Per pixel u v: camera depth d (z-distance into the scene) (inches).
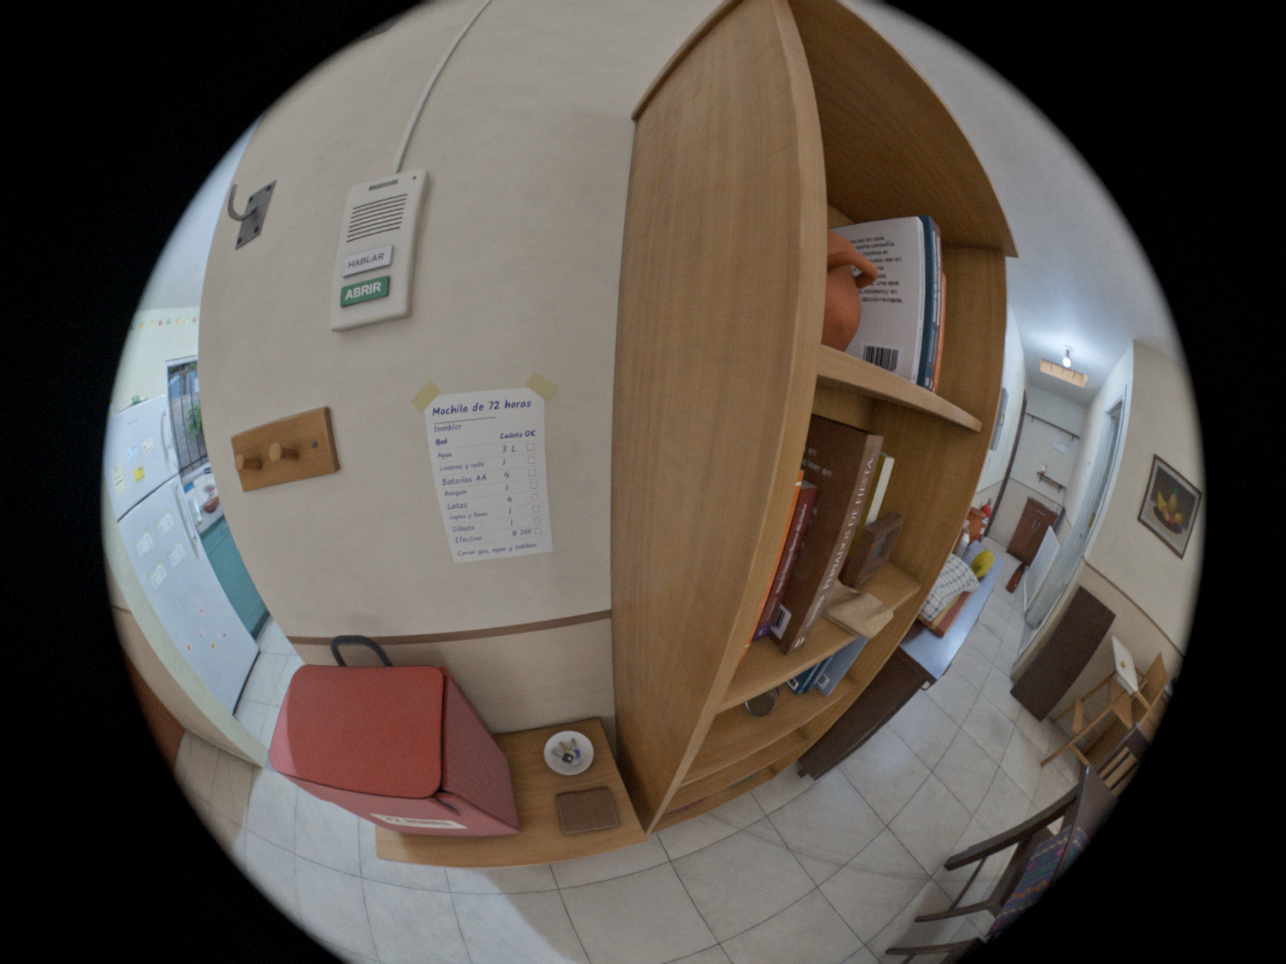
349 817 14.70
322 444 8.66
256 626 32.25
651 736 14.47
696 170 5.14
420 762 8.17
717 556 7.13
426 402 10.84
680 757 10.65
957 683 43.94
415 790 6.88
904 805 24.17
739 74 2.26
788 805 30.44
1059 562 43.00
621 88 6.06
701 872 21.84
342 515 10.74
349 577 11.90
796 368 4.41
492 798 12.12
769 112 2.51
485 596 15.86
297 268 4.84
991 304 9.32
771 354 4.73
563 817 15.19
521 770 18.70
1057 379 47.65
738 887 19.00
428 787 7.28
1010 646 47.67
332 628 12.19
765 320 4.67
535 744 21.30
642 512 11.67
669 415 8.69
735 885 19.37
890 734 38.21
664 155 6.25
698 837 27.13
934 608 22.36
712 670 7.73
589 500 15.95
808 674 21.77
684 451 8.11
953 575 26.61
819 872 18.55
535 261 10.13
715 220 5.15
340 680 9.93
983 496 64.50
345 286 6.24
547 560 16.46
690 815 28.54
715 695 8.14
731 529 6.51
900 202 8.76
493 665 18.14
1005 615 59.86
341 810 14.84
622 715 21.74
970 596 26.90
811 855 21.62
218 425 4.77
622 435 13.06
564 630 19.04
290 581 9.96
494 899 13.82
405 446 11.19
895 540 19.10
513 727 21.94
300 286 5.42
